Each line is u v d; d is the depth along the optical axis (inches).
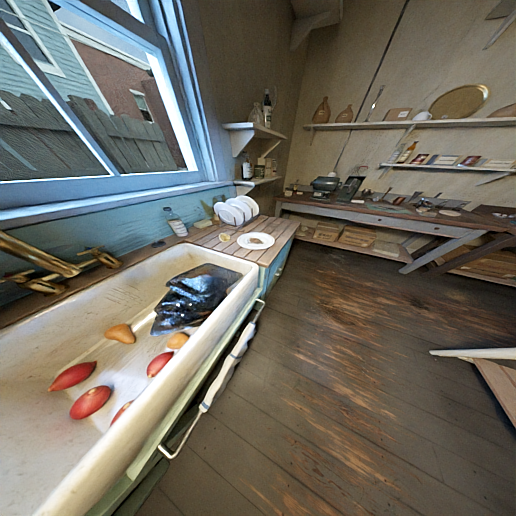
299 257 74.17
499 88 36.25
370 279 62.13
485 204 53.01
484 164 43.05
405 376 34.23
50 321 14.78
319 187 56.31
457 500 21.76
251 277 19.55
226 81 25.44
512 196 48.97
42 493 8.71
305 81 47.67
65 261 15.69
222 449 24.82
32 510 8.00
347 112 45.81
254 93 32.24
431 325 45.33
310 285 57.92
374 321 45.79
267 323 43.99
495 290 59.22
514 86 35.37
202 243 26.10
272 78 35.22
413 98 42.14
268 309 48.07
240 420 27.62
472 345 40.69
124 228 20.93
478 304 52.89
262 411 28.70
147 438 11.78
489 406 30.44
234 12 21.93
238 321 24.39
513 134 40.25
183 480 22.33
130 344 19.99
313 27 34.42
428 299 54.03
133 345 19.90
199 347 13.34
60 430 12.22
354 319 46.12
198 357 14.30
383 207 52.29
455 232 46.23
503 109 35.50
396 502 21.47
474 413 29.50
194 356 13.20
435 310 50.05
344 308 49.44
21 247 8.67
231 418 27.79
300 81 47.22
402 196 60.43
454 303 52.89
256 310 47.60
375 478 23.04
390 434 26.83
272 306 49.10
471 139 43.57
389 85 42.07
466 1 30.74
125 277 19.55
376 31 36.88
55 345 16.00
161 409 11.76
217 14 20.19
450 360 37.37
